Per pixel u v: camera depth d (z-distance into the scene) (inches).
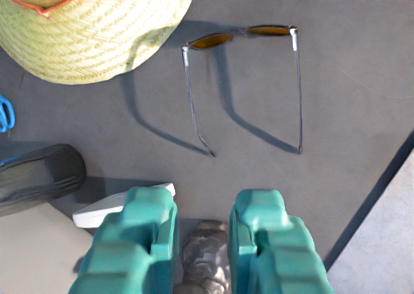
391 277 17.37
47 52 21.65
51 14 20.12
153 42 19.70
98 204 20.79
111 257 6.46
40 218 23.91
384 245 17.20
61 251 22.21
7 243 21.15
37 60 22.47
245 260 6.81
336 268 18.32
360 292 18.10
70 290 5.83
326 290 5.88
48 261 21.19
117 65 20.69
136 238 7.01
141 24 19.31
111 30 19.69
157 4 18.79
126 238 7.01
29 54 22.51
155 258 6.80
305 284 5.98
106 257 6.46
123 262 6.37
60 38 20.74
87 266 6.30
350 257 17.94
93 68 21.17
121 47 20.09
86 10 19.43
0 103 25.12
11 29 22.35
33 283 19.56
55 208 25.31
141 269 6.40
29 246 21.59
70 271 21.19
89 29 19.93
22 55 22.99
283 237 7.12
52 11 20.01
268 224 7.34
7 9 21.81
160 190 7.78
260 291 6.61
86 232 24.47
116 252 6.58
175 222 7.82
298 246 6.92
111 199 21.26
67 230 23.94
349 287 18.26
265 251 6.80
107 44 20.13
